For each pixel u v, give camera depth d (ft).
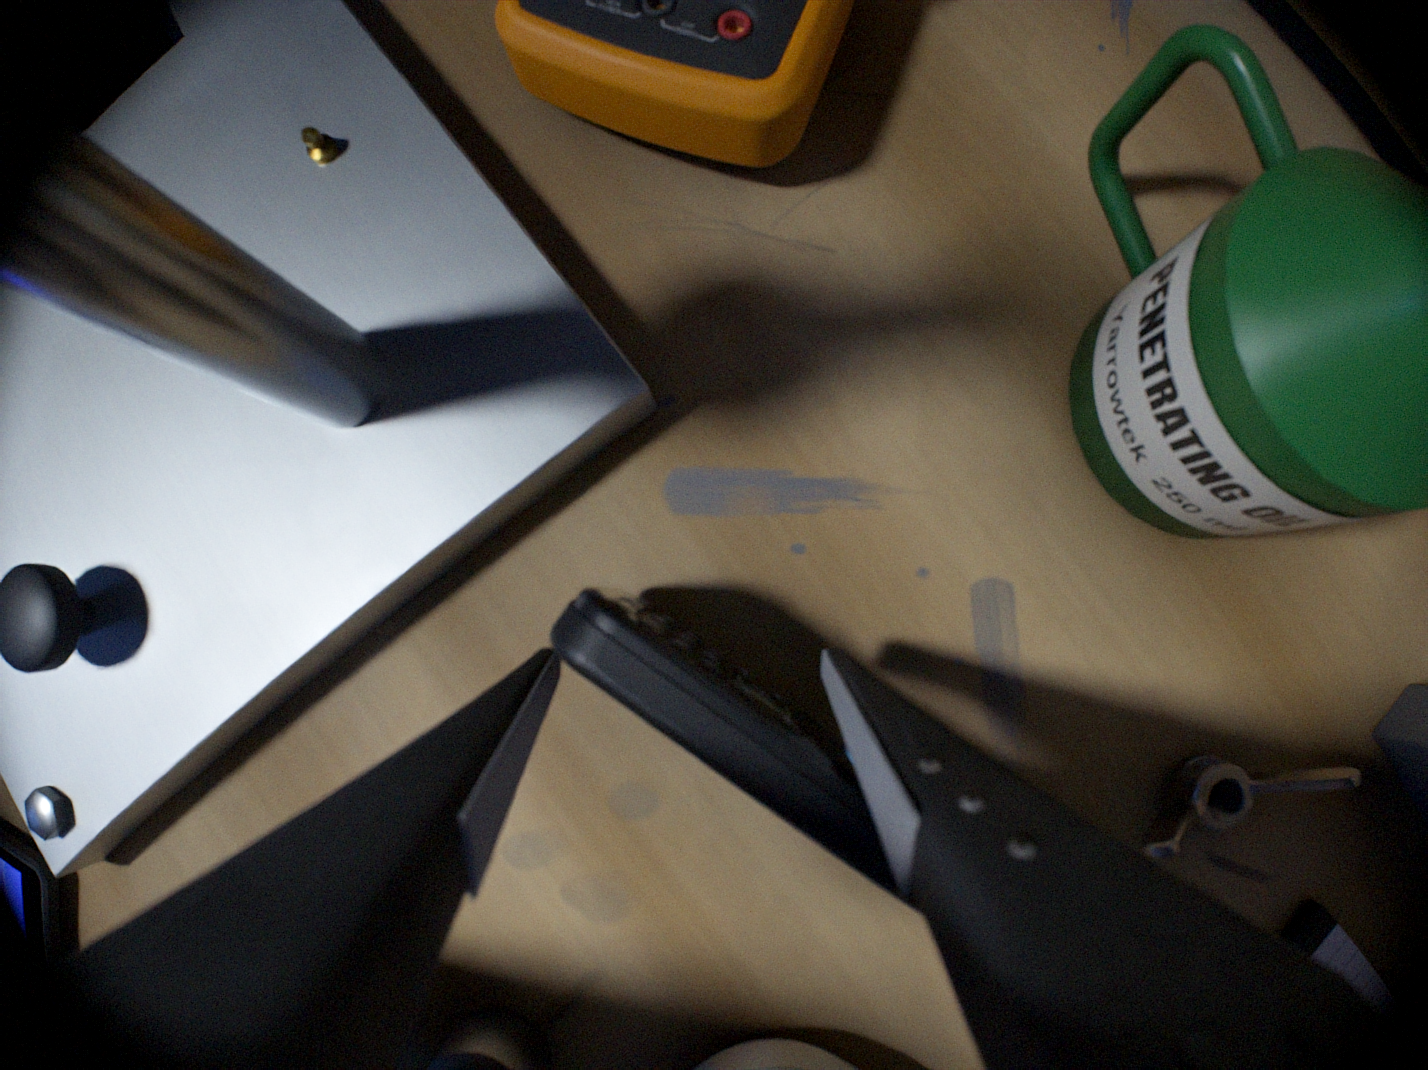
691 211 0.631
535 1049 0.564
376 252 0.565
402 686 0.609
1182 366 0.439
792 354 0.622
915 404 0.619
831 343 0.623
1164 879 0.251
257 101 0.576
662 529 0.614
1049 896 0.244
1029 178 0.630
